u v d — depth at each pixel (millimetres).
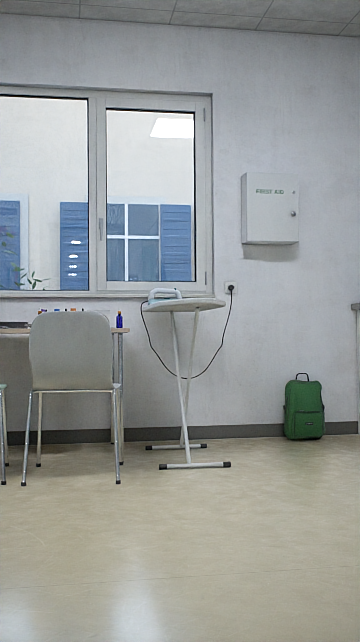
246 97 4754
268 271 4750
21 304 4473
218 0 4344
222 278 4696
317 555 2174
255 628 1636
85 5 4395
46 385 3332
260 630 1624
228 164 4722
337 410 4808
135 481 3307
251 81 4763
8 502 2905
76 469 3618
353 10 4492
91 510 2760
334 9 4476
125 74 4621
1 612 1743
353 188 4867
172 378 4623
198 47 4707
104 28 4605
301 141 4812
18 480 3351
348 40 4887
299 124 4812
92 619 1695
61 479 3367
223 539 2353
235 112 4739
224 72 4733
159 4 4390
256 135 4760
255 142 4757
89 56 4584
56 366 3289
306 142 4818
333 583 1928
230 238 4712
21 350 4466
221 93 4726
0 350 4445
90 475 3458
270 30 4777
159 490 3109
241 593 1859
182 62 4686
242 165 4738
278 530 2456
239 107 4744
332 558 2144
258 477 3377
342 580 1951
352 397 4828
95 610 1751
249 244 4733
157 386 4606
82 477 3411
